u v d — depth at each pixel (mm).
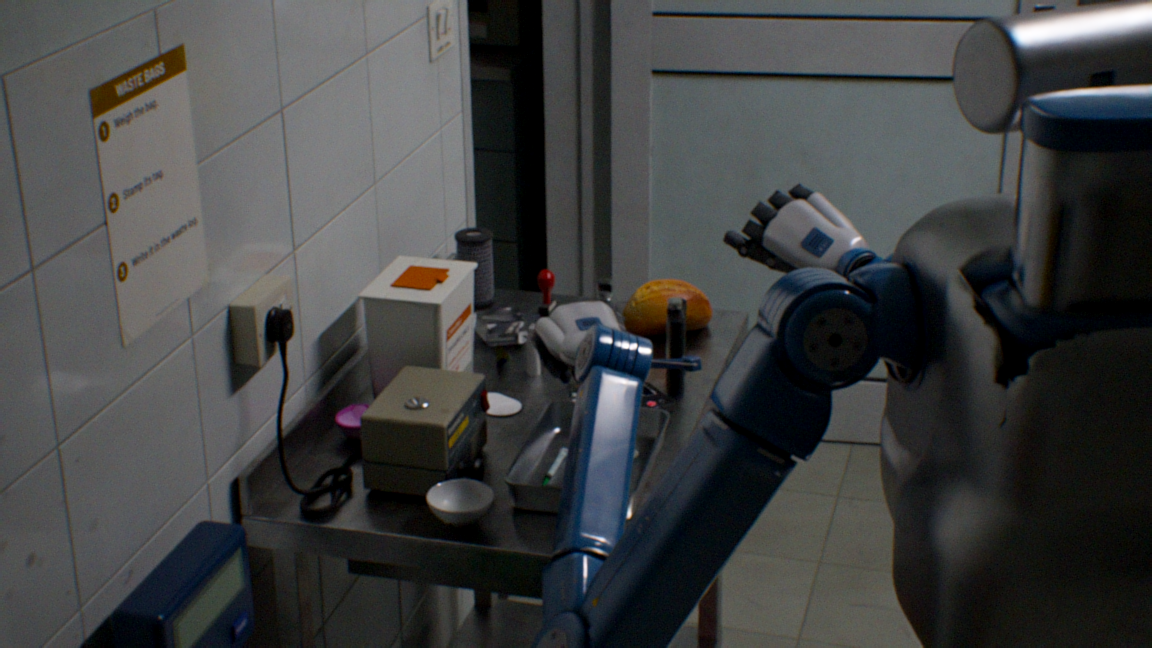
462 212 3052
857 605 3559
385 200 2687
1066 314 1614
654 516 1885
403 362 2481
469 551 2194
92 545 1934
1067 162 1559
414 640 3027
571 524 2035
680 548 1856
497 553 2184
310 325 2451
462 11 2945
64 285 1825
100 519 1944
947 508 1685
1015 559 1626
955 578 1658
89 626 1947
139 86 1933
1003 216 1772
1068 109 1564
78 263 1847
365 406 2498
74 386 1864
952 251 1746
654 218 4085
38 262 1775
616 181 4050
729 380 1863
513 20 4286
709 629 3085
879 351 1809
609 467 2085
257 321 2195
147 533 2052
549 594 2009
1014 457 1610
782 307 1812
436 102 2868
